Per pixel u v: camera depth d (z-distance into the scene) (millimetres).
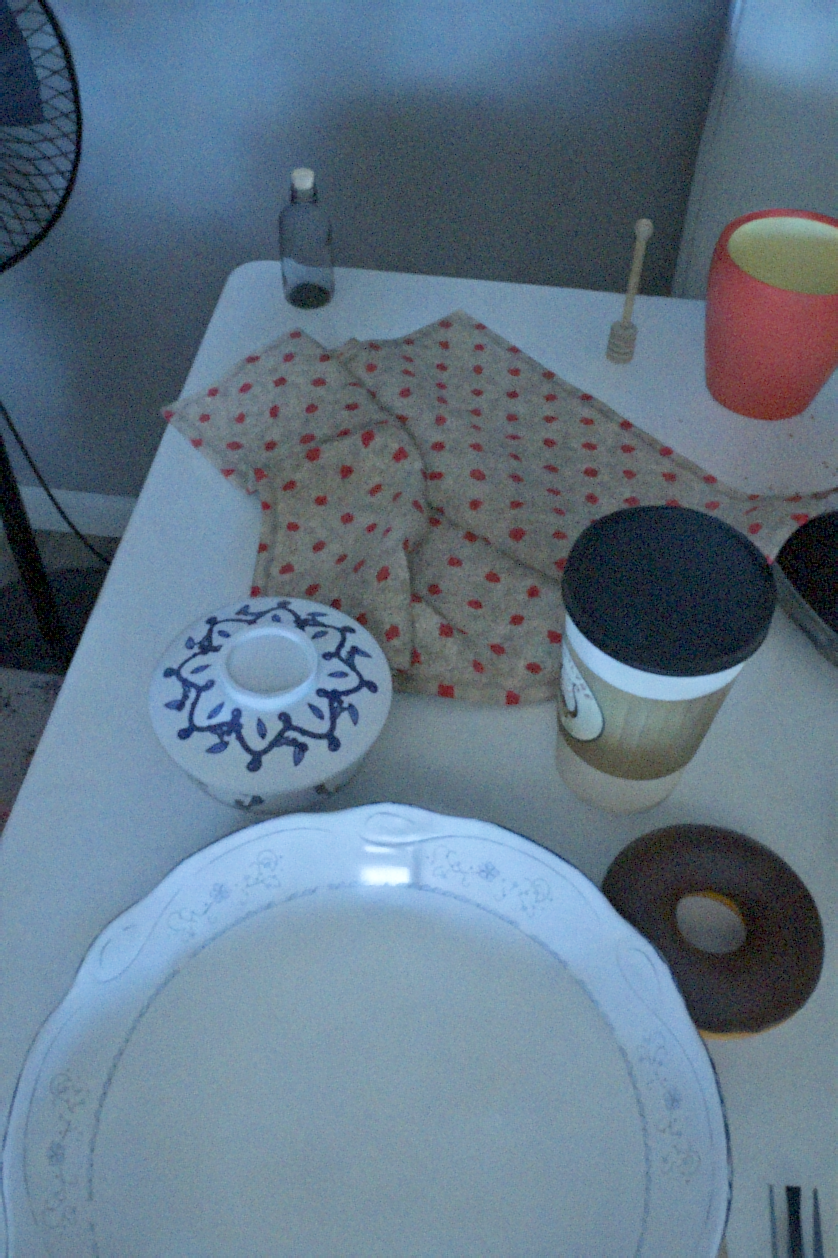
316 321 858
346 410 749
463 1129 470
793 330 719
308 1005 500
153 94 1234
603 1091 454
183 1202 446
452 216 1301
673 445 777
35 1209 395
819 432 790
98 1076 438
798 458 772
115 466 1667
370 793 590
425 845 490
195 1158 459
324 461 703
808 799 596
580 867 566
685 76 1153
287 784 521
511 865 481
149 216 1348
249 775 521
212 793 546
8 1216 387
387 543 646
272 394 769
